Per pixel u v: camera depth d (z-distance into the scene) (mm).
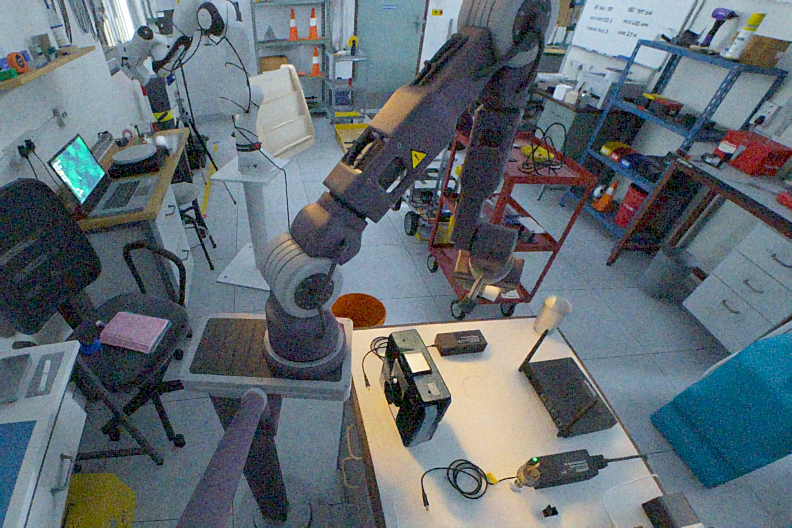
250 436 320
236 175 1726
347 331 569
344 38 3739
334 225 367
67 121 1610
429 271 2235
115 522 1234
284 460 1522
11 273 1097
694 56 1543
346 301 1729
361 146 353
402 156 328
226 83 1405
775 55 1339
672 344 1819
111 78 2197
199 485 222
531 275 2202
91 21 1908
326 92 3882
